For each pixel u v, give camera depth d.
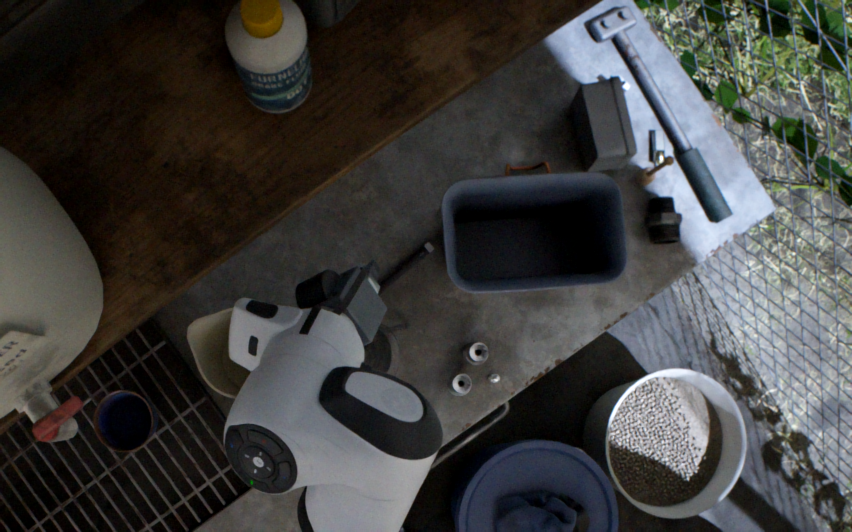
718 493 1.816
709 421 1.870
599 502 1.742
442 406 1.222
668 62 1.143
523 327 1.203
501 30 0.861
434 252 1.195
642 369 2.057
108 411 1.196
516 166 1.174
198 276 0.912
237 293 1.214
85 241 0.894
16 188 0.730
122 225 0.905
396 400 0.793
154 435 1.221
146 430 1.214
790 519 2.087
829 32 1.193
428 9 0.862
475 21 0.861
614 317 1.195
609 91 1.063
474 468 1.798
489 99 1.163
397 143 1.177
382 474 0.791
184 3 0.871
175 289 0.912
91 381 1.234
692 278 2.027
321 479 0.789
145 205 0.902
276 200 0.896
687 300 2.034
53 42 0.958
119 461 1.225
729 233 1.171
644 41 1.140
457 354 1.212
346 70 0.874
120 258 0.910
